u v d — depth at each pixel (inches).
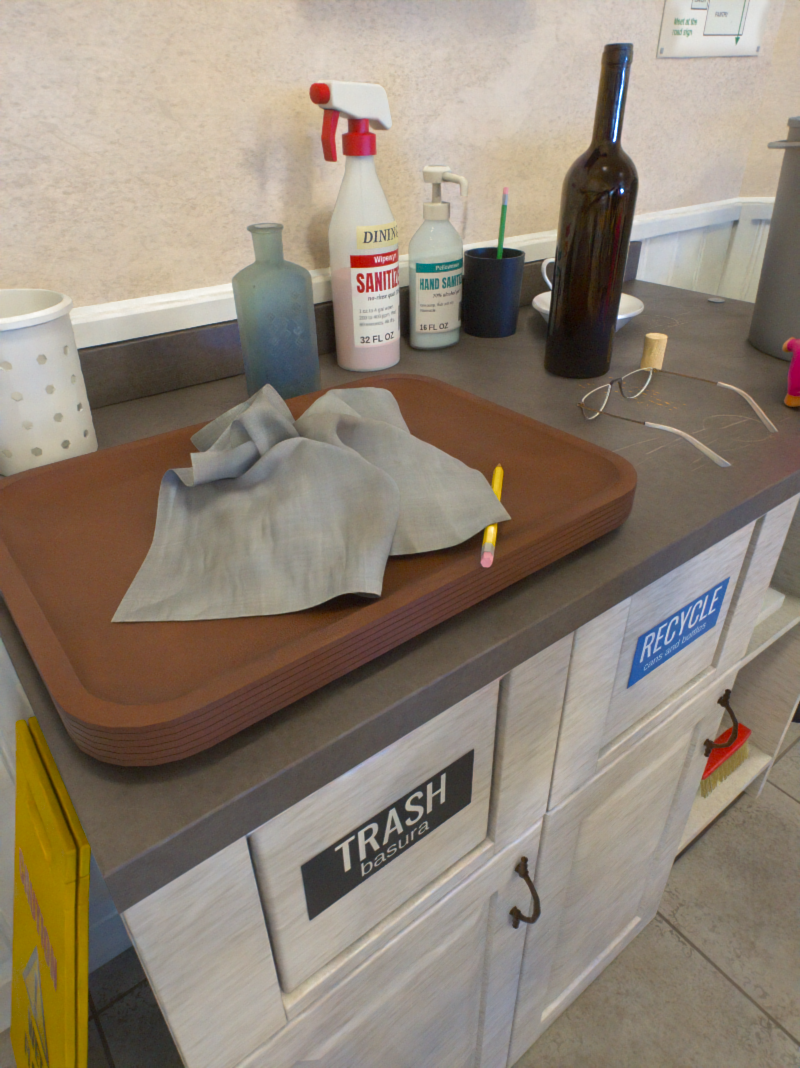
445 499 18.22
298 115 29.24
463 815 21.75
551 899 30.26
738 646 31.42
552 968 35.74
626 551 19.24
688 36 41.19
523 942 30.38
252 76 27.51
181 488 18.65
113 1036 40.49
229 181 28.63
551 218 40.75
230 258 30.00
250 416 17.93
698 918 45.75
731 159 49.06
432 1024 27.63
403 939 22.51
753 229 52.42
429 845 21.17
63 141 24.63
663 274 49.60
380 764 17.55
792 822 51.62
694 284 52.62
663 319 38.55
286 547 16.23
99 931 42.26
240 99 27.59
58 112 24.20
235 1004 17.83
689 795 37.33
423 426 24.09
